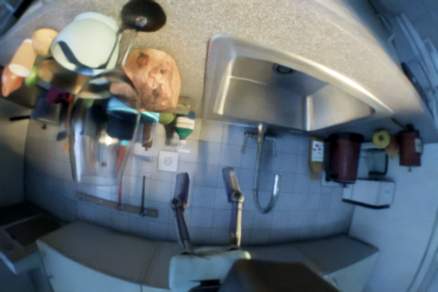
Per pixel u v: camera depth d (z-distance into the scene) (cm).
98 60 14.8
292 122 64.9
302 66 23.4
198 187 69.4
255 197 63.0
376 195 48.8
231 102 61.2
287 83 58.5
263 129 66.0
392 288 29.6
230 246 10.1
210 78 33.3
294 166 76.4
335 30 13.3
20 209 39.3
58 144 58.8
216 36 19.9
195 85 38.3
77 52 11.8
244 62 49.7
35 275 29.3
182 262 8.6
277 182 47.0
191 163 69.5
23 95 31.4
